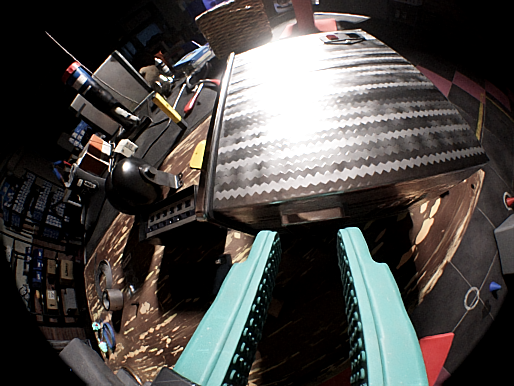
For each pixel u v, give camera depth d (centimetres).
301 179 9.1
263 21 57.7
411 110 8.6
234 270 5.6
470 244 51.3
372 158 8.3
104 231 45.6
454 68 97.0
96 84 47.1
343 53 13.8
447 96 91.5
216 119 13.1
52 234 164.8
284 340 17.1
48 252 148.3
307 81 12.9
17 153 122.2
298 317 18.2
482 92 71.9
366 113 9.6
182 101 61.9
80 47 191.9
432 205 17.4
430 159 6.9
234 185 10.3
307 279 20.2
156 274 28.6
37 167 198.4
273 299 18.6
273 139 11.0
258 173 10.2
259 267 5.7
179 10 314.8
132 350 21.4
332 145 9.4
